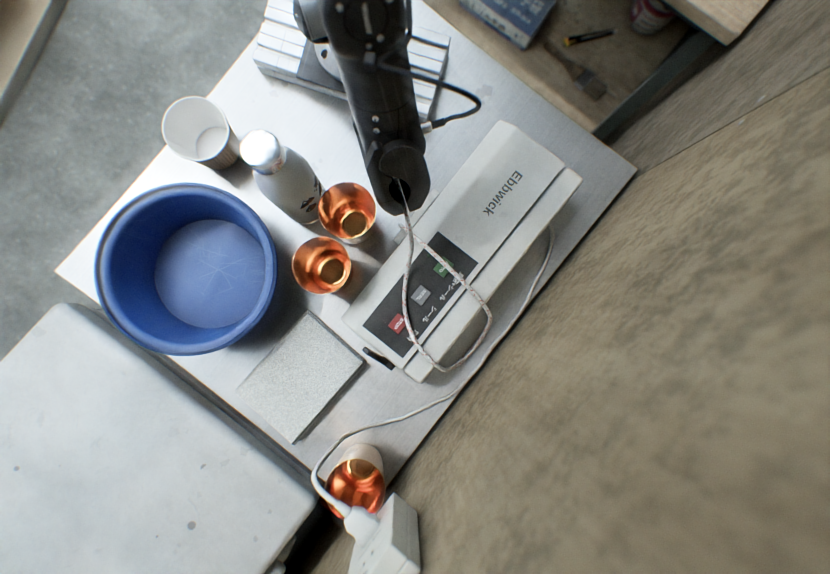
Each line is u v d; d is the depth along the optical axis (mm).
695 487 232
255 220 689
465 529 415
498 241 704
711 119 654
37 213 1630
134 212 690
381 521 510
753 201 385
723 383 265
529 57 1453
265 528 754
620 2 1460
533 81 1450
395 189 586
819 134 378
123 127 1643
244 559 752
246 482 757
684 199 518
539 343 596
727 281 332
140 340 681
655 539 232
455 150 781
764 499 201
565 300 630
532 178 709
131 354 773
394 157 504
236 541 753
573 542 280
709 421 254
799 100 456
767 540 189
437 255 694
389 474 758
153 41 1656
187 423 761
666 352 332
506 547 338
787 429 214
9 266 1622
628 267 514
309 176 616
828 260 268
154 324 713
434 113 784
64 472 757
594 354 430
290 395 744
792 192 348
